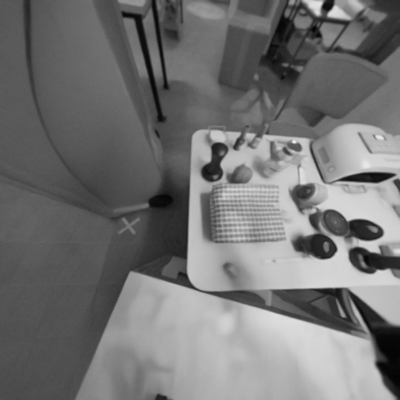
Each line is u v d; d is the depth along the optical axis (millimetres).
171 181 1196
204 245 298
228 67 1654
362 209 379
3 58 215
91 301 827
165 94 1630
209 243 301
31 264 865
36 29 207
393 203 398
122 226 1010
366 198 395
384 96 715
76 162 470
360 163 328
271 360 283
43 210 994
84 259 906
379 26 2286
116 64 271
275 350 290
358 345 309
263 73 2054
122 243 967
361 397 276
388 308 502
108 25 360
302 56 1852
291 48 1887
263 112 1698
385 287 526
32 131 326
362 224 297
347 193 395
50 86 271
